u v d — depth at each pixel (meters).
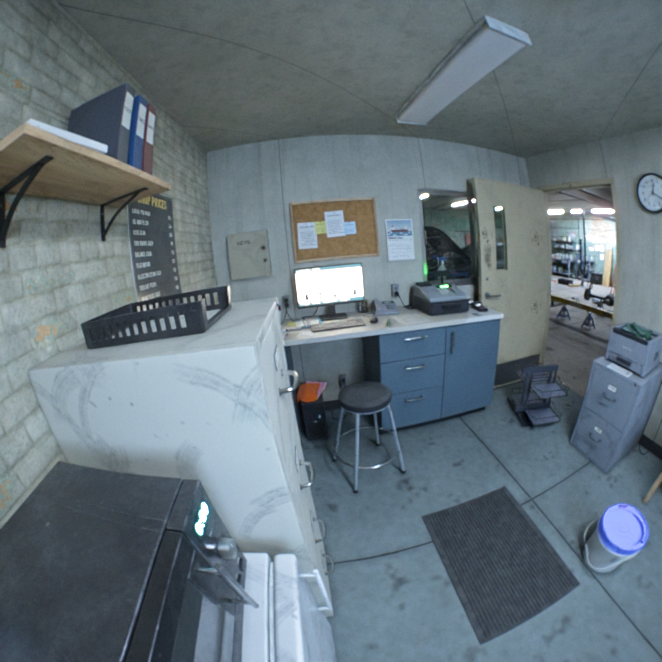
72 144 0.287
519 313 2.408
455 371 2.042
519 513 1.153
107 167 0.449
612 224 6.927
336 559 1.136
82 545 0.186
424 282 2.264
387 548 1.172
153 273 1.143
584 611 0.409
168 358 0.412
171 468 0.470
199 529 0.312
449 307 2.003
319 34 0.702
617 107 0.660
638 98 0.492
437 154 2.128
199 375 0.426
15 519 0.164
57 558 0.147
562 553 0.764
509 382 2.613
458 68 0.842
